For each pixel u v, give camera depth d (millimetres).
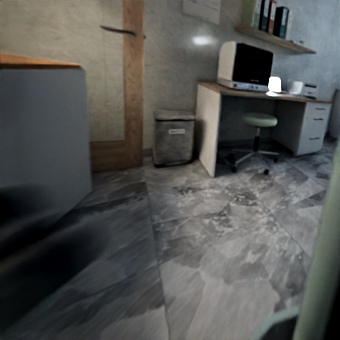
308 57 2681
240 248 962
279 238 1064
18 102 696
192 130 1613
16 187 55
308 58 2686
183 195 1263
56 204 909
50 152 849
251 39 2038
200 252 904
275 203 1352
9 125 675
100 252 826
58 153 891
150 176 1397
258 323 686
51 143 849
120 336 596
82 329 596
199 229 1028
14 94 681
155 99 1604
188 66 1704
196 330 640
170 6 1509
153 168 1502
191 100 1796
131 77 1312
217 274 822
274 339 476
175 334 622
